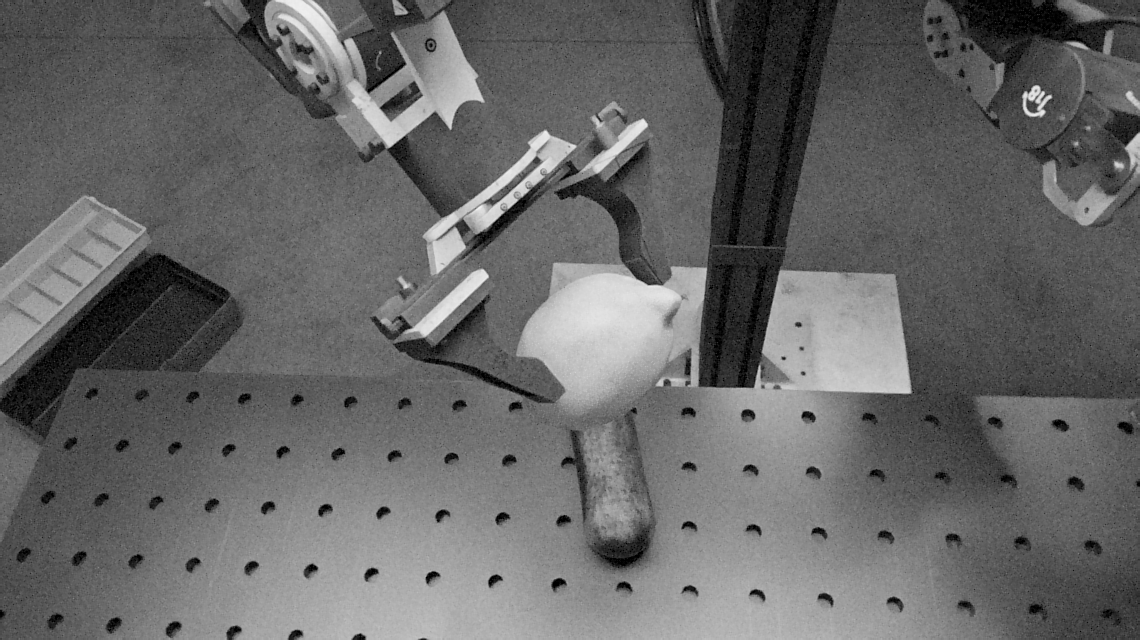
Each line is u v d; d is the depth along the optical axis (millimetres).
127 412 815
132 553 737
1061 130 546
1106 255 1695
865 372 1069
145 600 713
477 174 406
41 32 2405
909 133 1917
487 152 406
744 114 662
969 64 645
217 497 759
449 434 773
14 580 732
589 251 1812
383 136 397
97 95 2233
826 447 735
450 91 397
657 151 1953
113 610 710
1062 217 1755
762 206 728
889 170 1863
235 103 2169
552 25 2230
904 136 1913
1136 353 1573
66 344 1695
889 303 1121
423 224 1893
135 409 817
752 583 678
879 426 741
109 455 791
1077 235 1727
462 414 783
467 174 406
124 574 727
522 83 2118
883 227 1780
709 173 1903
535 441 762
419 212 1914
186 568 726
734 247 773
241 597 707
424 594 695
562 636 668
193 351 1681
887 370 1067
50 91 2259
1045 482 702
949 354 1605
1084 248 1708
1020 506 693
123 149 2111
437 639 675
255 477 766
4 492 1617
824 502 709
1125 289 1649
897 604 671
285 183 1999
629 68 2114
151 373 838
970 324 1636
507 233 1858
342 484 755
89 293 1586
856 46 2087
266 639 687
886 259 1735
